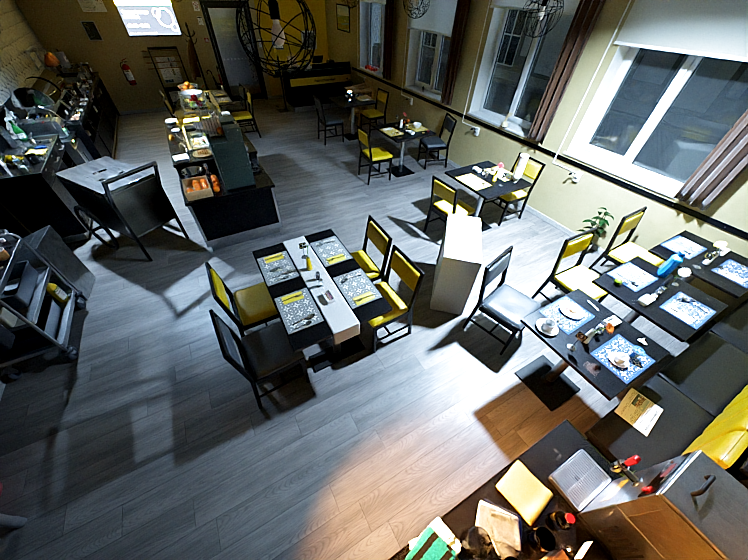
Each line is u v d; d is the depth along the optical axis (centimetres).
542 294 322.9
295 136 676.5
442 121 572.8
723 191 280.5
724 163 273.3
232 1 717.4
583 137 393.6
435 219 421.8
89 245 388.8
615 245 383.0
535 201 459.1
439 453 225.9
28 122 408.4
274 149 622.1
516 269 375.0
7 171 334.5
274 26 133.9
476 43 458.1
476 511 130.6
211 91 648.0
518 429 239.5
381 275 303.3
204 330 299.6
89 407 244.4
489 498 133.9
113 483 208.5
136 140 636.6
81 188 321.9
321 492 207.1
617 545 115.1
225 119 330.7
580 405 254.6
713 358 238.4
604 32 324.2
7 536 188.6
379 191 507.5
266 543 188.0
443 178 546.9
